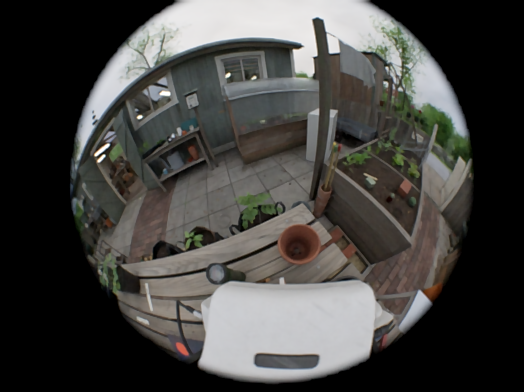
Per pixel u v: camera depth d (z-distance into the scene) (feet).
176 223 3.811
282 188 4.782
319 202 3.045
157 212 4.292
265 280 1.627
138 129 3.638
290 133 6.467
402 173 2.227
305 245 0.722
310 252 0.609
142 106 6.806
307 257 0.572
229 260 0.711
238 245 0.801
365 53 2.787
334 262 0.611
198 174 6.381
